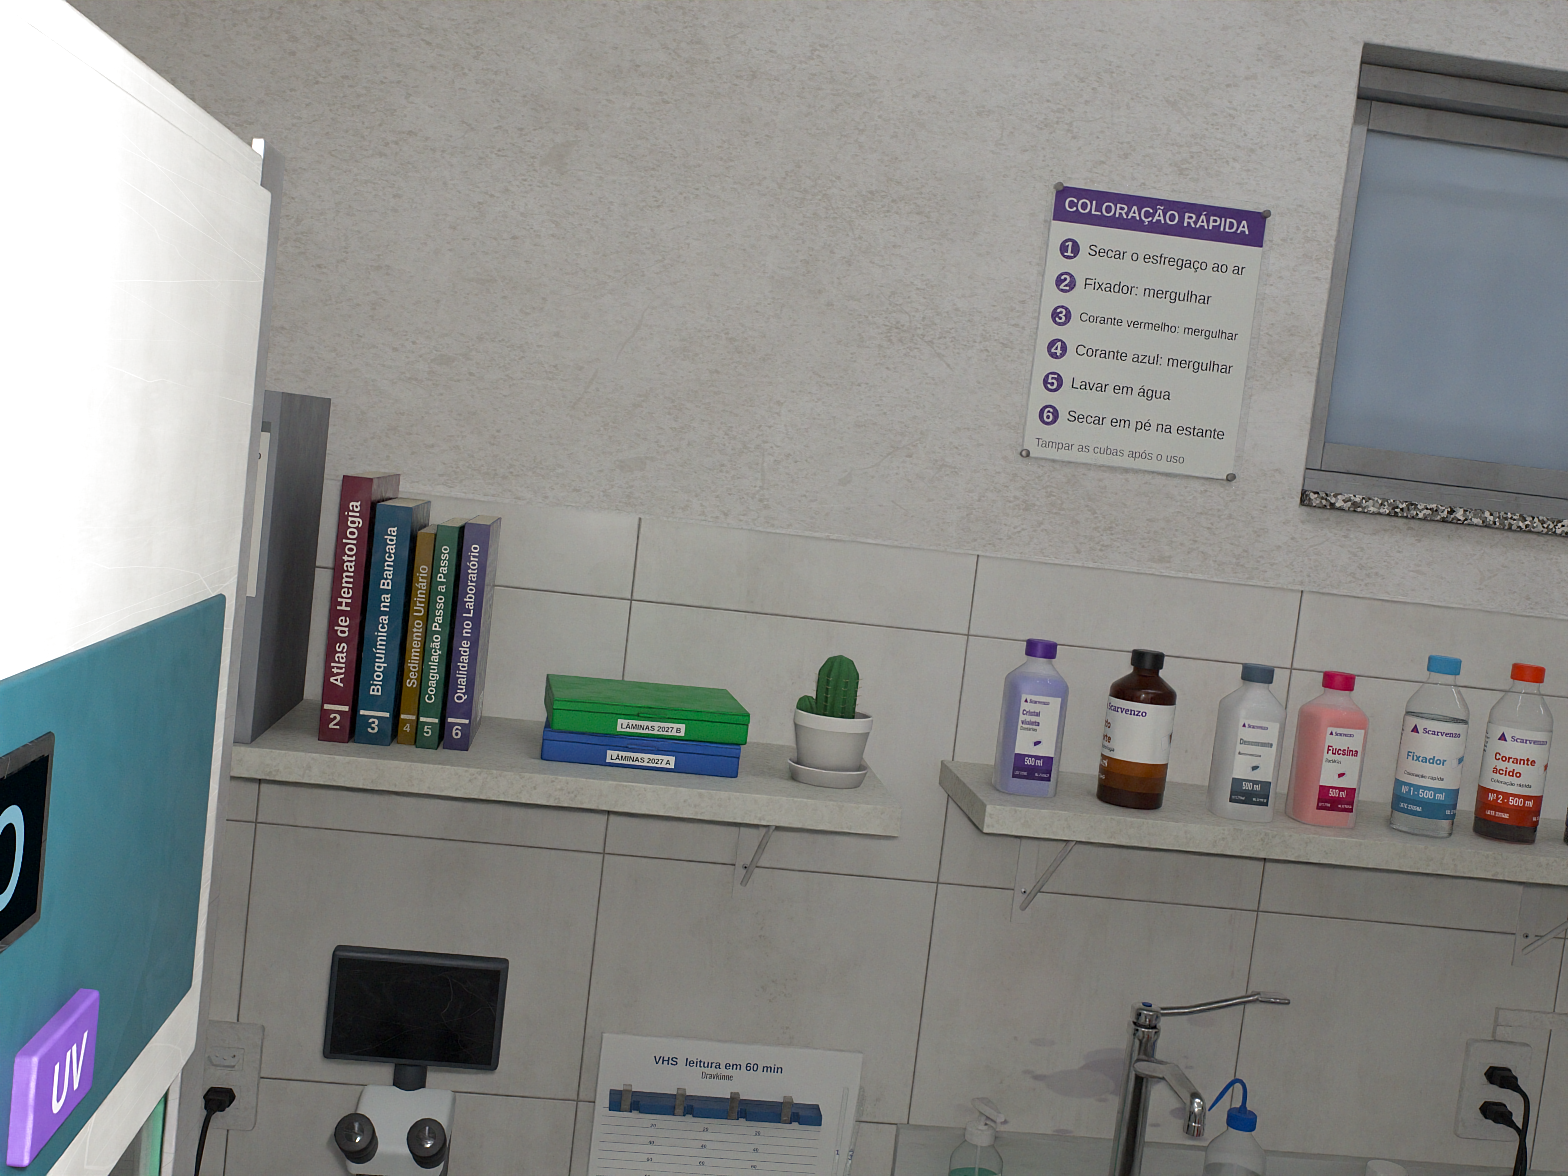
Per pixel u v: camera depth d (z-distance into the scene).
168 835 0.417
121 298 0.339
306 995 1.970
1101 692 2.029
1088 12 1.958
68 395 0.313
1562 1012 2.123
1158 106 1.975
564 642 1.962
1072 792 1.899
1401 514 2.029
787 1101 1.876
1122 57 1.966
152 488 0.377
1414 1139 2.119
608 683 1.860
